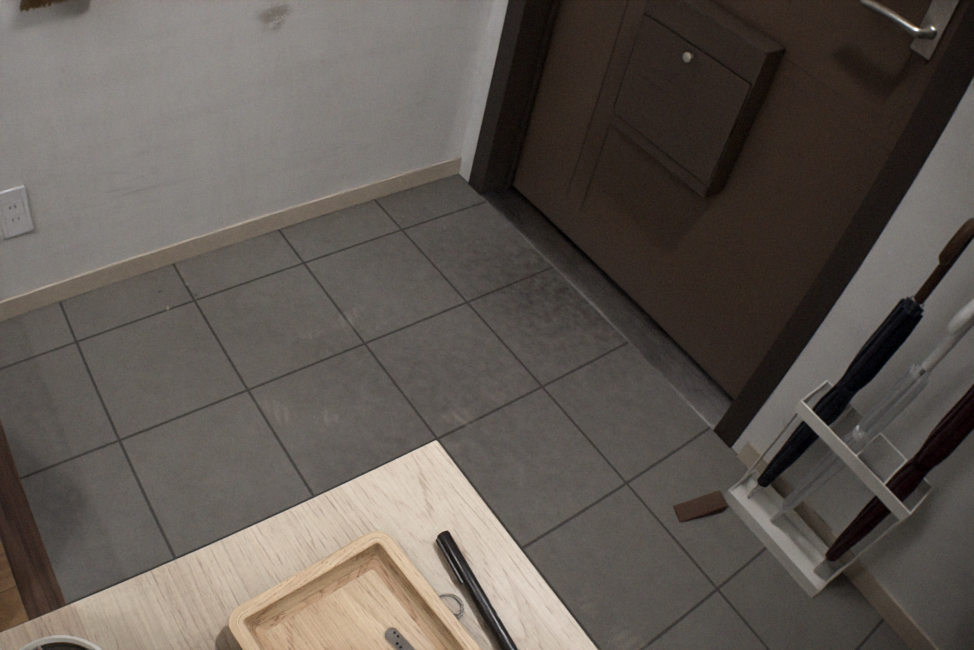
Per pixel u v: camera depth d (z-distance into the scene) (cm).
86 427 158.3
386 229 211.2
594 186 199.0
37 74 141.6
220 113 172.5
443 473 55.6
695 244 175.1
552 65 197.2
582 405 175.1
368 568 48.9
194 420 162.7
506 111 206.4
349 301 191.3
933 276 103.4
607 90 183.6
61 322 177.5
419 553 51.0
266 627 45.4
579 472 162.3
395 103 199.8
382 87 193.5
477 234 213.5
